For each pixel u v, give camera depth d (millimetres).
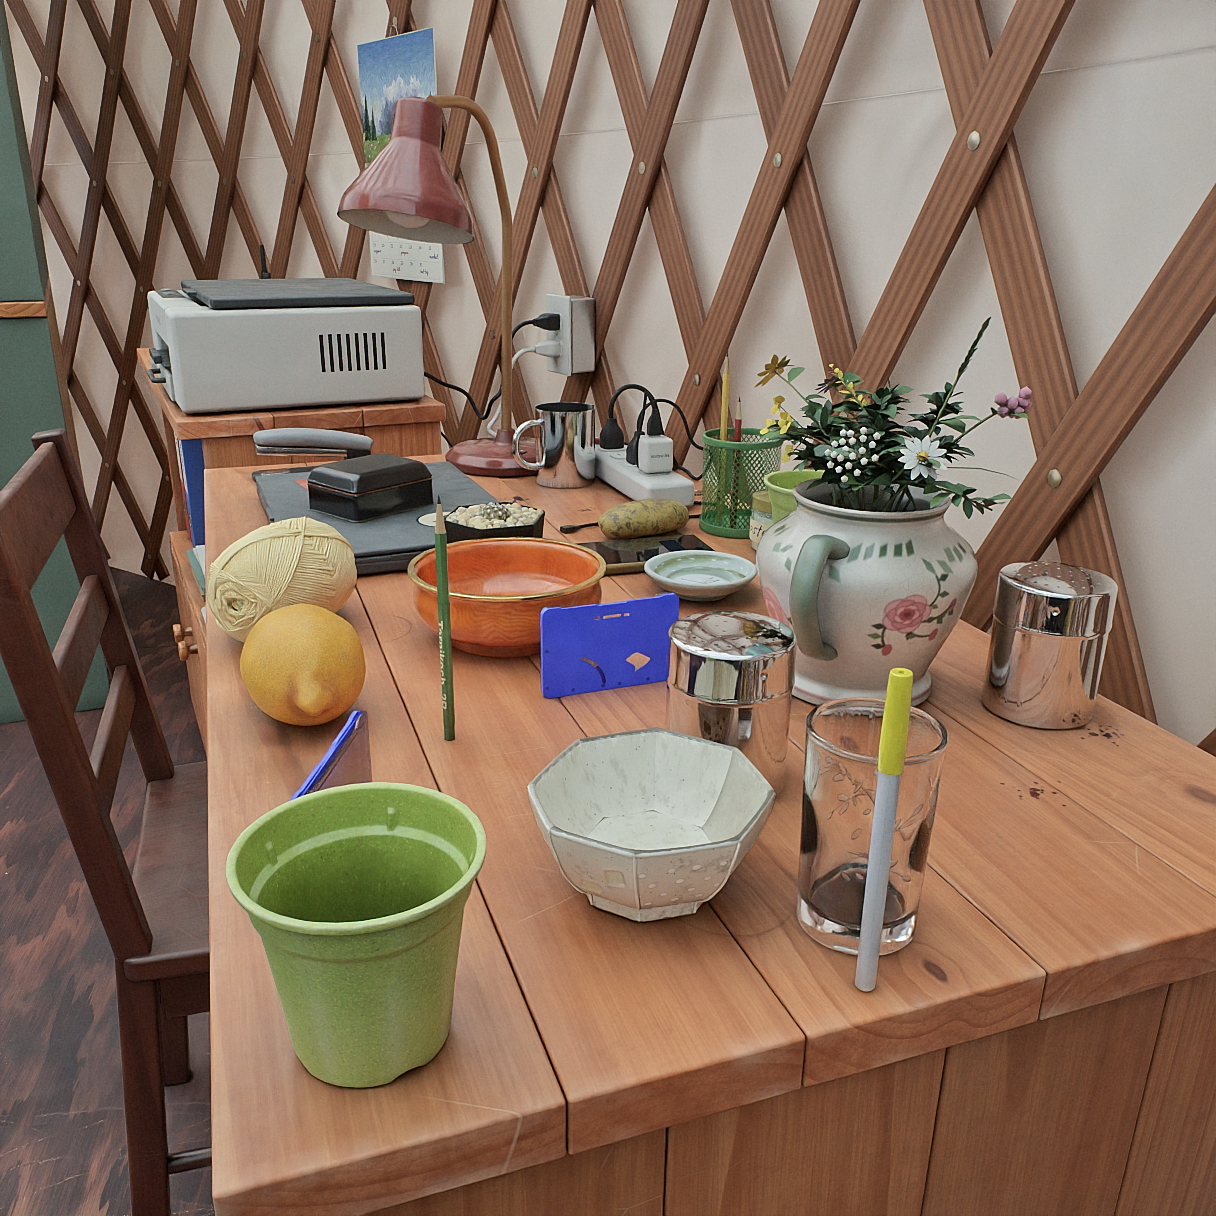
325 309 1427
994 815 581
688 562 949
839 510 660
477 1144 383
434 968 385
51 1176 1259
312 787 483
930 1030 447
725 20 1282
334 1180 367
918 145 1033
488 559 872
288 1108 387
